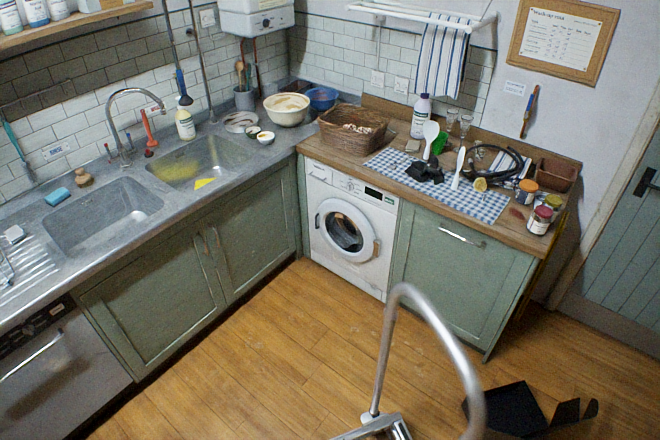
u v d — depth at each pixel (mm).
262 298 2266
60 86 1471
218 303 1995
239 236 1935
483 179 1628
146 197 1696
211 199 1628
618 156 1572
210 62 2042
